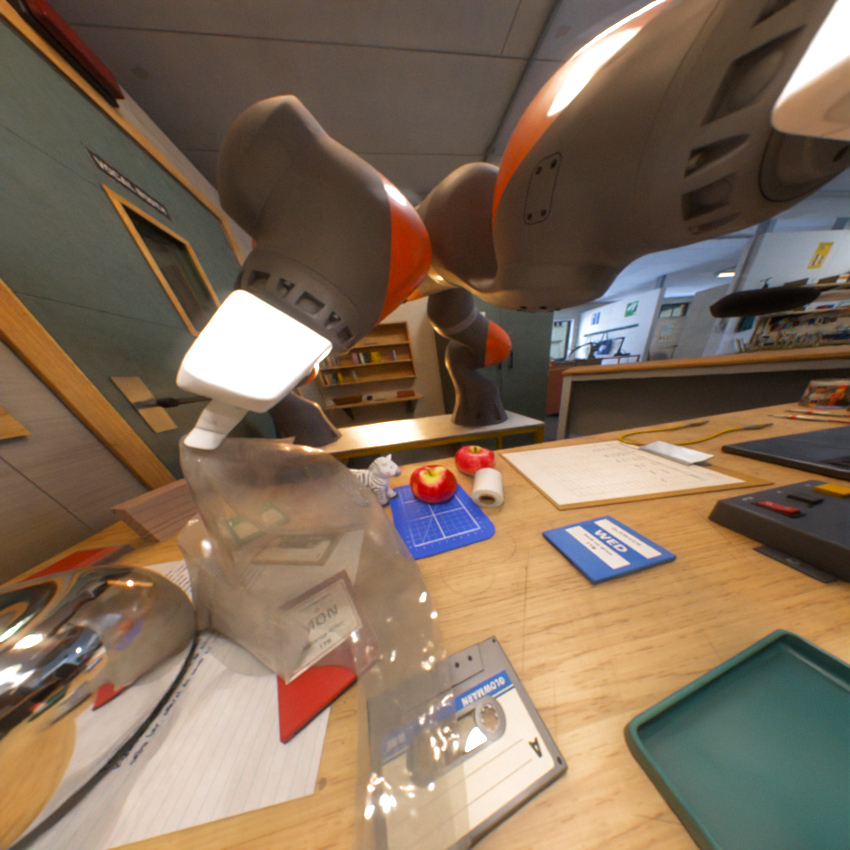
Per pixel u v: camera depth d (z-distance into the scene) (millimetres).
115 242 554
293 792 116
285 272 147
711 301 2628
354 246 160
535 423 782
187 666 175
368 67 845
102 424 436
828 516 211
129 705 126
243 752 130
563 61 890
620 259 153
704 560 215
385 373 1913
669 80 86
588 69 109
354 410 2014
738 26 72
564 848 96
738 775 106
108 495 428
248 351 100
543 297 183
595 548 232
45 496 355
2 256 372
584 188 122
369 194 153
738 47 73
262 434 950
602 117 105
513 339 1566
